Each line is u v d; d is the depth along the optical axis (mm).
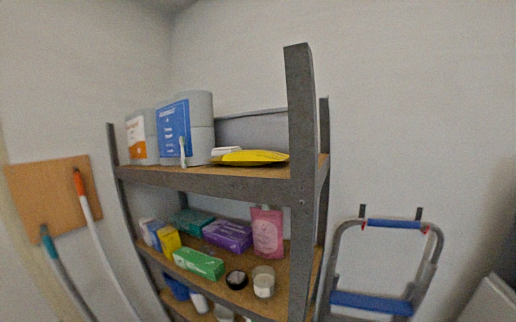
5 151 267
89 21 407
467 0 247
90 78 464
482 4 233
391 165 470
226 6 589
